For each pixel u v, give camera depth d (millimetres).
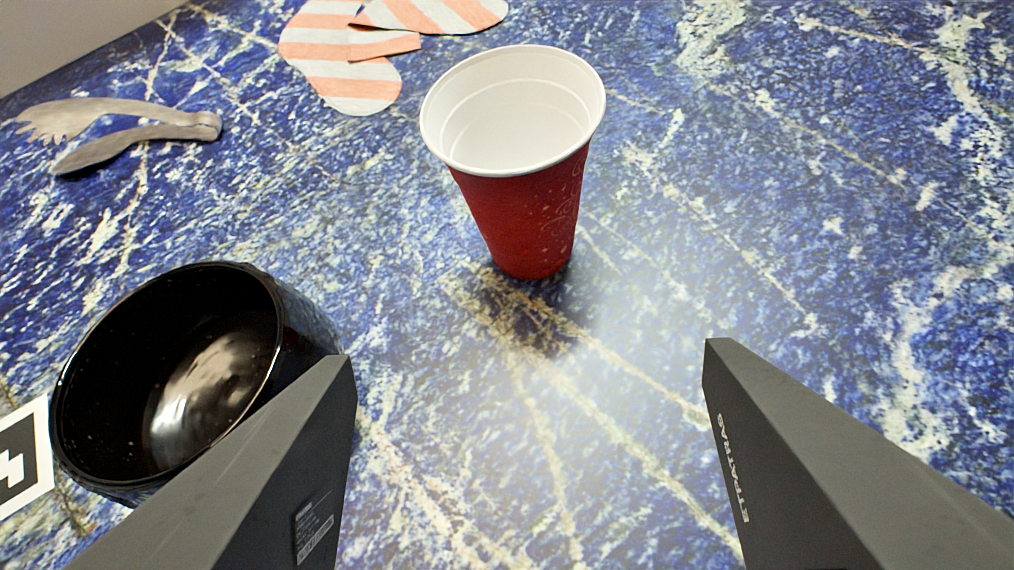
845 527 56
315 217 339
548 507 221
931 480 60
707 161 308
